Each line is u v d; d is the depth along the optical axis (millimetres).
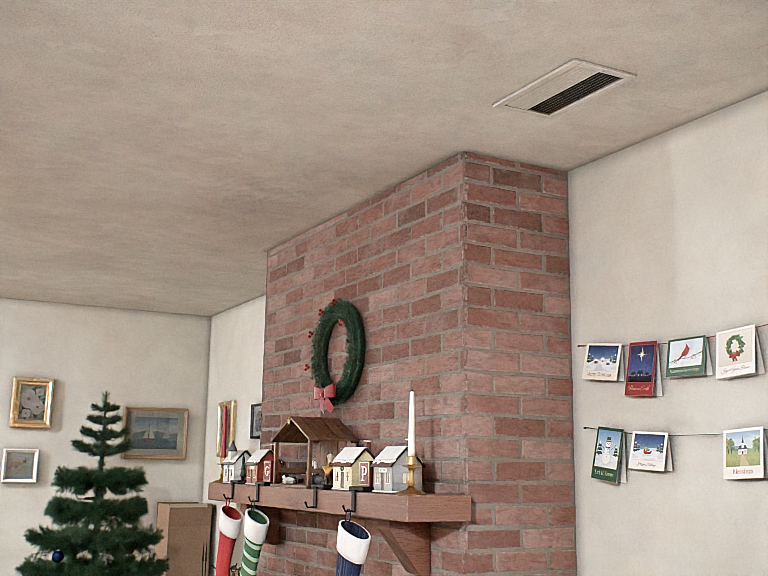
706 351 2607
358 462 3108
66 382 6017
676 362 2675
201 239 4298
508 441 2955
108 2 2105
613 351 2916
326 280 3890
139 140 2996
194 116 2782
